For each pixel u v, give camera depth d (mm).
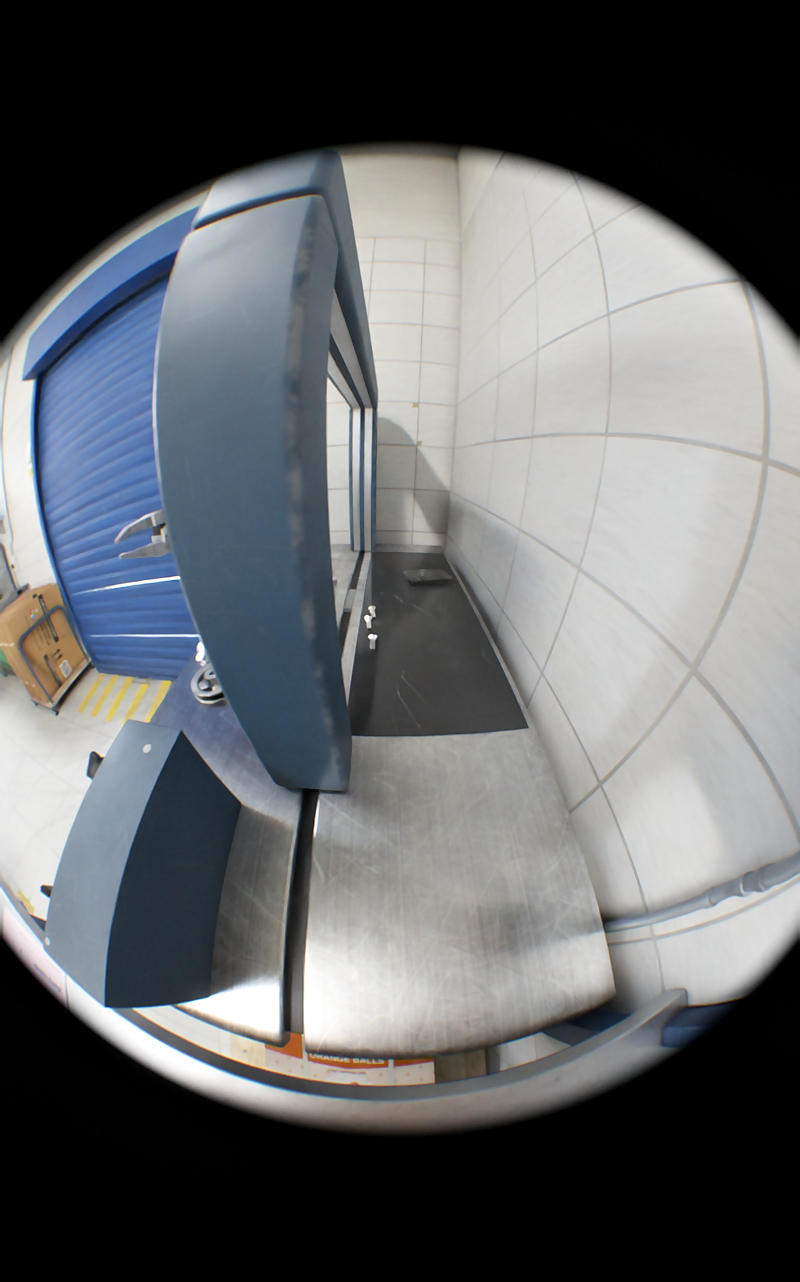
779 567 62
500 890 193
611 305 99
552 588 379
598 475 245
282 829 239
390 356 693
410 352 685
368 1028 74
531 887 190
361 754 329
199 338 60
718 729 114
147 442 706
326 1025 71
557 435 307
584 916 150
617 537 235
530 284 194
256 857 208
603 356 160
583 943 125
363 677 443
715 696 123
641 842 161
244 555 132
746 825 61
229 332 62
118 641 1238
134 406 579
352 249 79
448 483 998
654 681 192
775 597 68
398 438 891
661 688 182
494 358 435
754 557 82
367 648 506
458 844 238
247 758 306
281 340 71
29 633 741
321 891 190
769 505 58
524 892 187
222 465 104
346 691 418
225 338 64
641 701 206
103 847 79
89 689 1217
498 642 596
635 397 149
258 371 79
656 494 169
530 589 448
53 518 717
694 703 143
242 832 227
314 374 103
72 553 876
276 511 121
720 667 119
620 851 184
